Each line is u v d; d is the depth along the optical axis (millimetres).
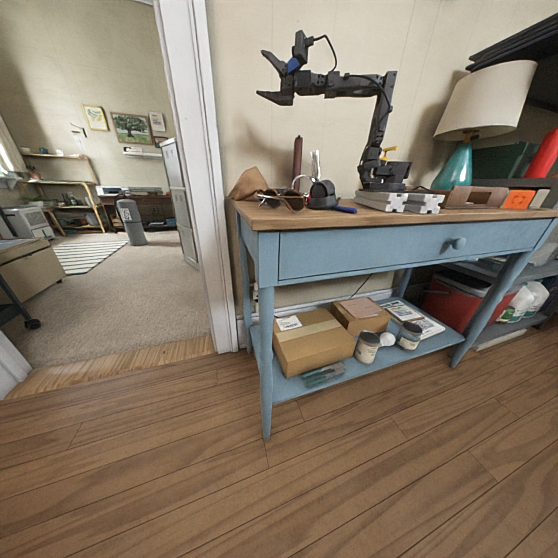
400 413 746
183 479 564
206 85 522
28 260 1328
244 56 546
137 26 2549
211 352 987
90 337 1062
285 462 605
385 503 532
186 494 537
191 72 513
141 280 1687
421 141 842
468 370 932
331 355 696
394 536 482
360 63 642
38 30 2328
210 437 659
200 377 861
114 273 1799
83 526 483
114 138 2940
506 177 766
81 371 864
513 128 670
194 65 509
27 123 2610
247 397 786
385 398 797
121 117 2857
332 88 435
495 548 470
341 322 867
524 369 946
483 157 825
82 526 483
